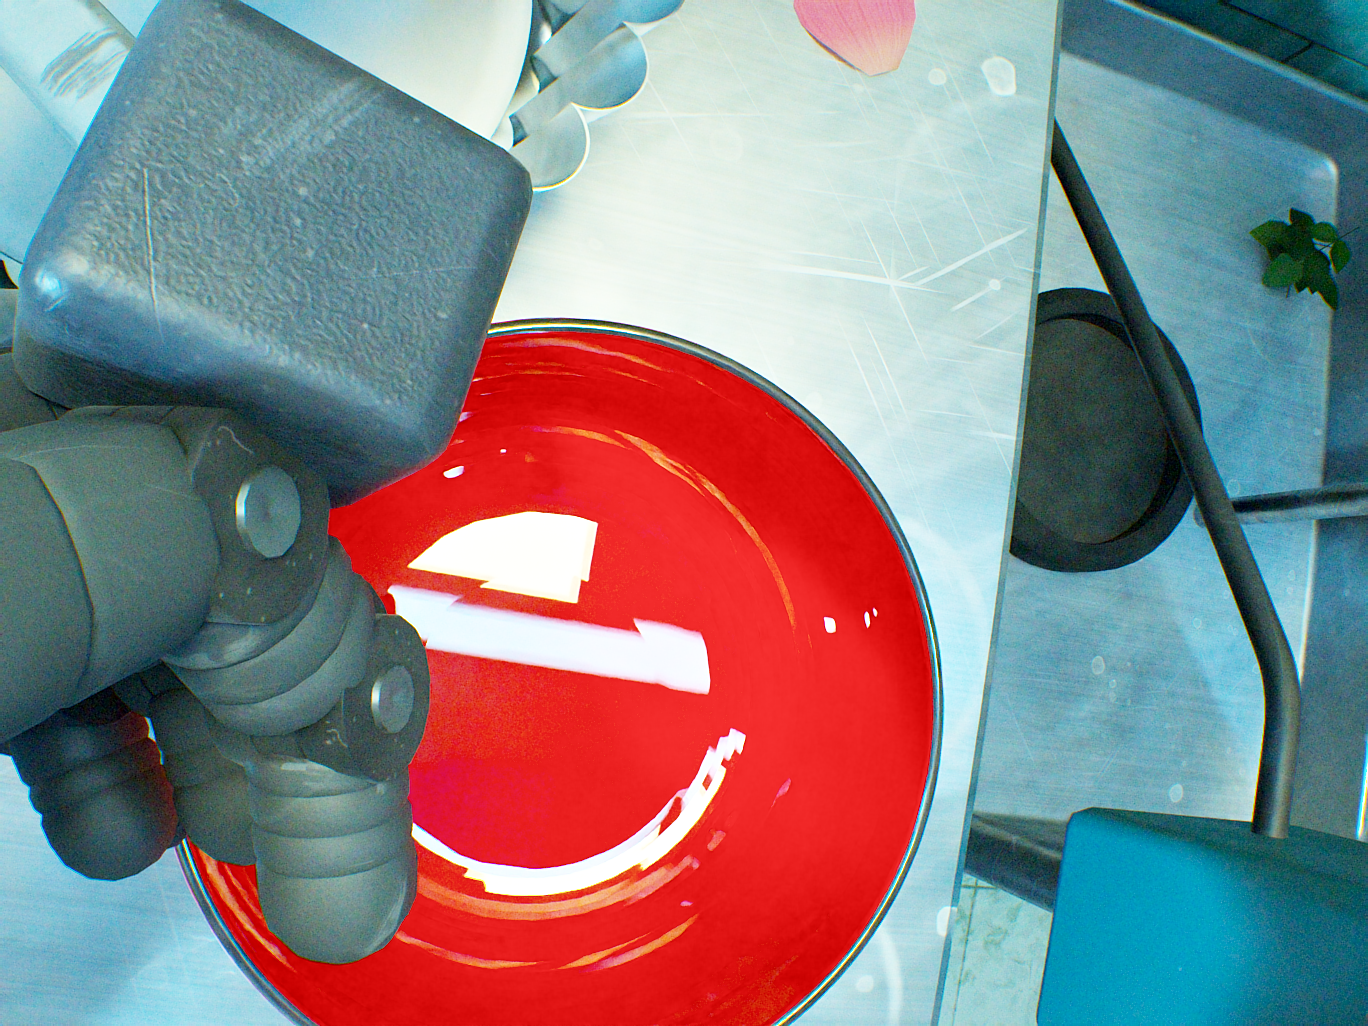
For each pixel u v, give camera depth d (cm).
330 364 5.9
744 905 20.2
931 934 25.4
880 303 26.0
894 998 25.1
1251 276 82.8
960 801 25.8
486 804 20.6
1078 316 75.2
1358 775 74.6
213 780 10.4
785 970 17.9
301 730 7.4
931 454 26.1
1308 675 81.1
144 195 5.4
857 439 25.6
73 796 10.6
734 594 22.0
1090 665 76.3
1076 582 76.4
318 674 7.1
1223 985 21.2
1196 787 78.4
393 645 7.9
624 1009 18.7
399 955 18.7
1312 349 84.1
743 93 25.3
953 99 26.9
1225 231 82.3
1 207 20.6
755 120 25.4
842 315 25.7
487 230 6.6
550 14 24.0
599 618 21.4
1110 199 79.3
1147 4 73.6
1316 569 82.2
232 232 5.6
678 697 21.8
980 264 26.8
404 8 23.1
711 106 25.1
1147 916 23.8
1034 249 27.3
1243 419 81.6
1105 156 79.5
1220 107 82.2
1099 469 75.9
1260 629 27.1
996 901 123.3
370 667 7.6
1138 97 80.8
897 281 26.1
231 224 5.7
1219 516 29.3
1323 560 81.7
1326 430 83.5
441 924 19.8
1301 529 82.6
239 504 6.0
